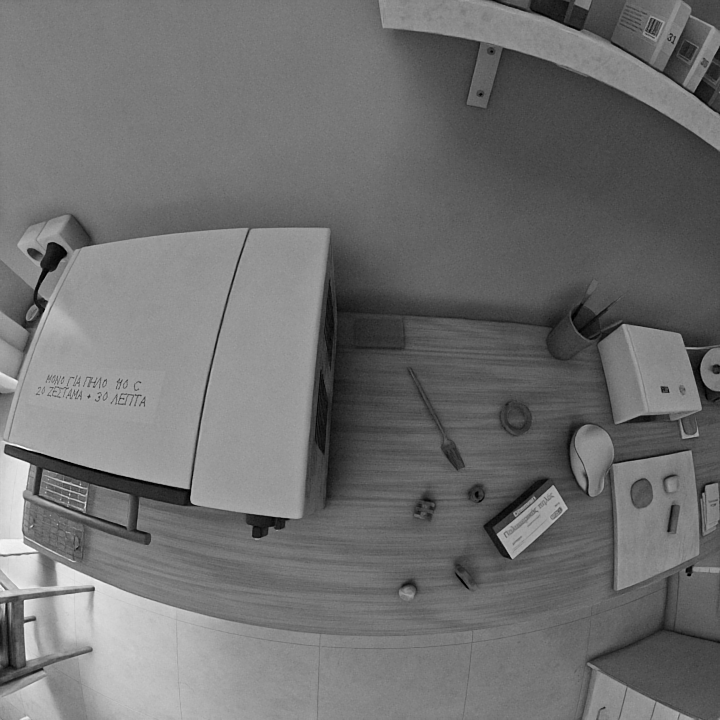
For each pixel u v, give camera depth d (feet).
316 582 1.285
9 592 1.788
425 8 0.247
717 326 1.626
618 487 1.387
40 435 0.772
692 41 0.195
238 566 1.299
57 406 0.813
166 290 0.986
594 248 1.265
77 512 0.733
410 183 1.105
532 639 3.021
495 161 0.961
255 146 0.958
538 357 1.735
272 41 0.606
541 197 1.070
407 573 1.304
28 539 1.175
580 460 1.331
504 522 1.287
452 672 2.909
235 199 1.187
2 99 0.470
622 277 1.410
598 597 1.183
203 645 2.993
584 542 1.318
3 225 1.052
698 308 1.491
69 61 0.481
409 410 1.612
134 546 1.295
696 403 1.308
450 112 0.812
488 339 1.775
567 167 0.911
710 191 0.739
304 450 0.795
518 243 1.334
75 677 2.397
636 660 2.268
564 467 1.484
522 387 1.662
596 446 1.454
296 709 2.681
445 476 1.483
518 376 1.688
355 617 1.219
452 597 1.251
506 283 1.621
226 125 0.866
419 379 1.676
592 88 0.603
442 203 1.182
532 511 1.301
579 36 0.227
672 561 1.170
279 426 0.815
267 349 0.900
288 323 0.933
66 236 1.122
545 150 0.871
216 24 0.529
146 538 0.728
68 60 0.476
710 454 1.452
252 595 1.246
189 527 1.359
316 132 0.916
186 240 1.078
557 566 1.279
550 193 1.041
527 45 0.267
